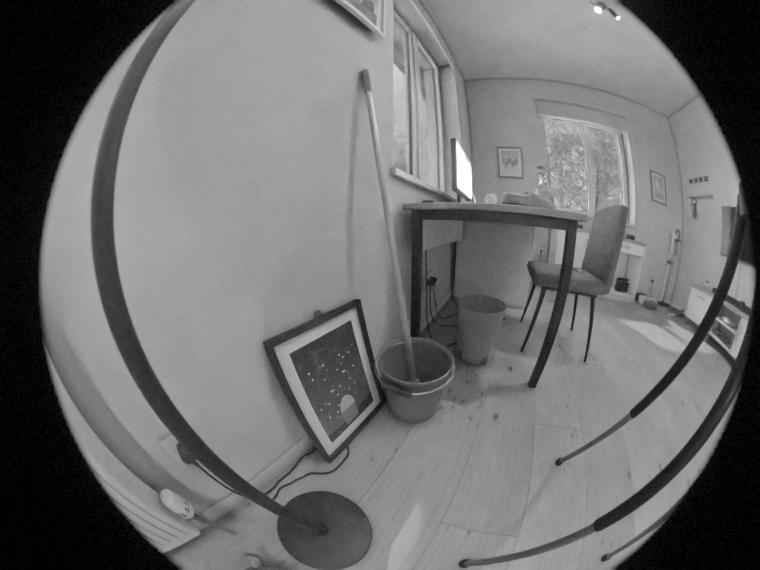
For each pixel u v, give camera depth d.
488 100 1.863
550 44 0.656
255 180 0.301
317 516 0.251
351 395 0.573
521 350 0.968
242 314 0.323
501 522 0.220
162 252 0.171
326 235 0.499
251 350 0.342
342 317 0.578
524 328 1.214
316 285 0.494
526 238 1.368
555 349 0.936
